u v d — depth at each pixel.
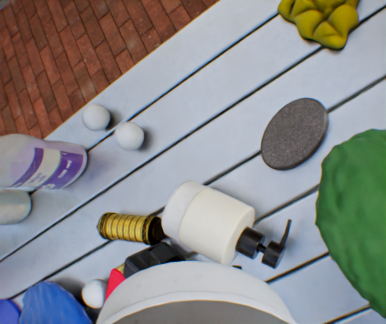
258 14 0.500
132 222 0.519
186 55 0.544
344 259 0.387
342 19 0.423
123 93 0.589
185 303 0.092
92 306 0.542
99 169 0.598
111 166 0.588
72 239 0.612
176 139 0.541
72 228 0.614
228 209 0.429
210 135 0.517
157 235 0.512
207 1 1.359
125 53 1.505
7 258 0.682
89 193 0.603
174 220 0.444
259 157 0.485
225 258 0.426
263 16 0.497
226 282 0.130
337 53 0.450
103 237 0.542
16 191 0.643
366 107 0.431
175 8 1.419
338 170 0.401
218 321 0.084
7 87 1.824
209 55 0.528
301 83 0.468
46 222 0.642
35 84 1.730
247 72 0.501
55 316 0.560
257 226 0.478
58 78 1.665
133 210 0.563
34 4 1.794
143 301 0.097
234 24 0.514
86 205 0.605
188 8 1.392
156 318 0.087
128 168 0.573
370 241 0.373
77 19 1.644
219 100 0.516
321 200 0.408
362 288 0.377
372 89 0.430
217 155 0.511
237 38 0.511
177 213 0.442
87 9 1.623
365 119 0.431
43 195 0.650
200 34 0.537
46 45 1.725
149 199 0.552
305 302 0.444
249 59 0.501
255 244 0.423
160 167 0.548
